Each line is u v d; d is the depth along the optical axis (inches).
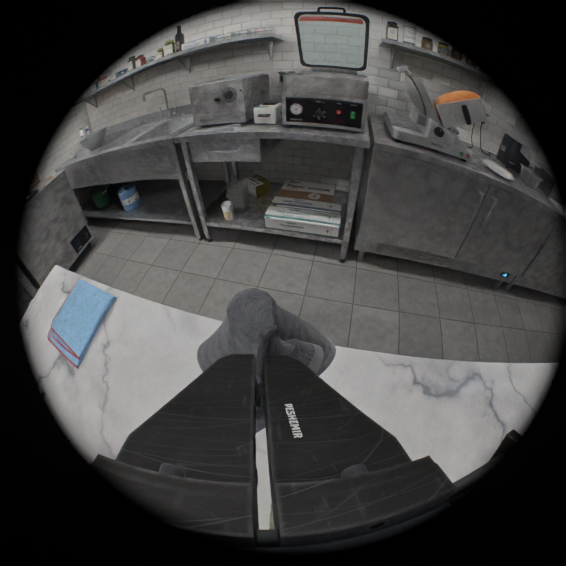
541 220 35.62
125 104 61.86
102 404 10.62
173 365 13.05
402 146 39.30
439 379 12.18
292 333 5.80
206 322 15.10
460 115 30.61
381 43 34.34
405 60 40.55
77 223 60.93
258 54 47.82
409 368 12.87
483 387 11.29
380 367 13.06
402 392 11.94
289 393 2.99
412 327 53.43
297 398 2.88
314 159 72.34
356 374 12.87
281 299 59.31
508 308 54.82
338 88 35.58
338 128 42.15
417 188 43.82
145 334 14.30
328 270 65.15
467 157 36.68
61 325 13.62
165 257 69.15
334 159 70.73
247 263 66.98
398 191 45.73
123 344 13.65
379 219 52.22
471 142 48.13
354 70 42.96
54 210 48.95
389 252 60.92
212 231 76.32
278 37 39.04
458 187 40.24
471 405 10.69
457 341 49.96
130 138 66.52
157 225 80.14
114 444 9.07
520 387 10.56
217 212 69.79
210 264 66.92
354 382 12.57
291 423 2.38
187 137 45.74
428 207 46.18
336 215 60.88
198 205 62.25
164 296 59.68
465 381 11.81
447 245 51.70
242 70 52.40
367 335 52.69
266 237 73.80
